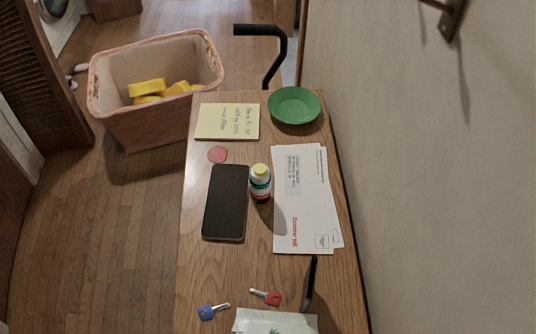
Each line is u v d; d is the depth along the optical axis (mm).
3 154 1241
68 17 2165
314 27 922
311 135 700
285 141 689
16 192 1336
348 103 637
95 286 1235
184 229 575
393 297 437
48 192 1476
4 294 1131
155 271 1287
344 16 618
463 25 253
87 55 2096
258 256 550
